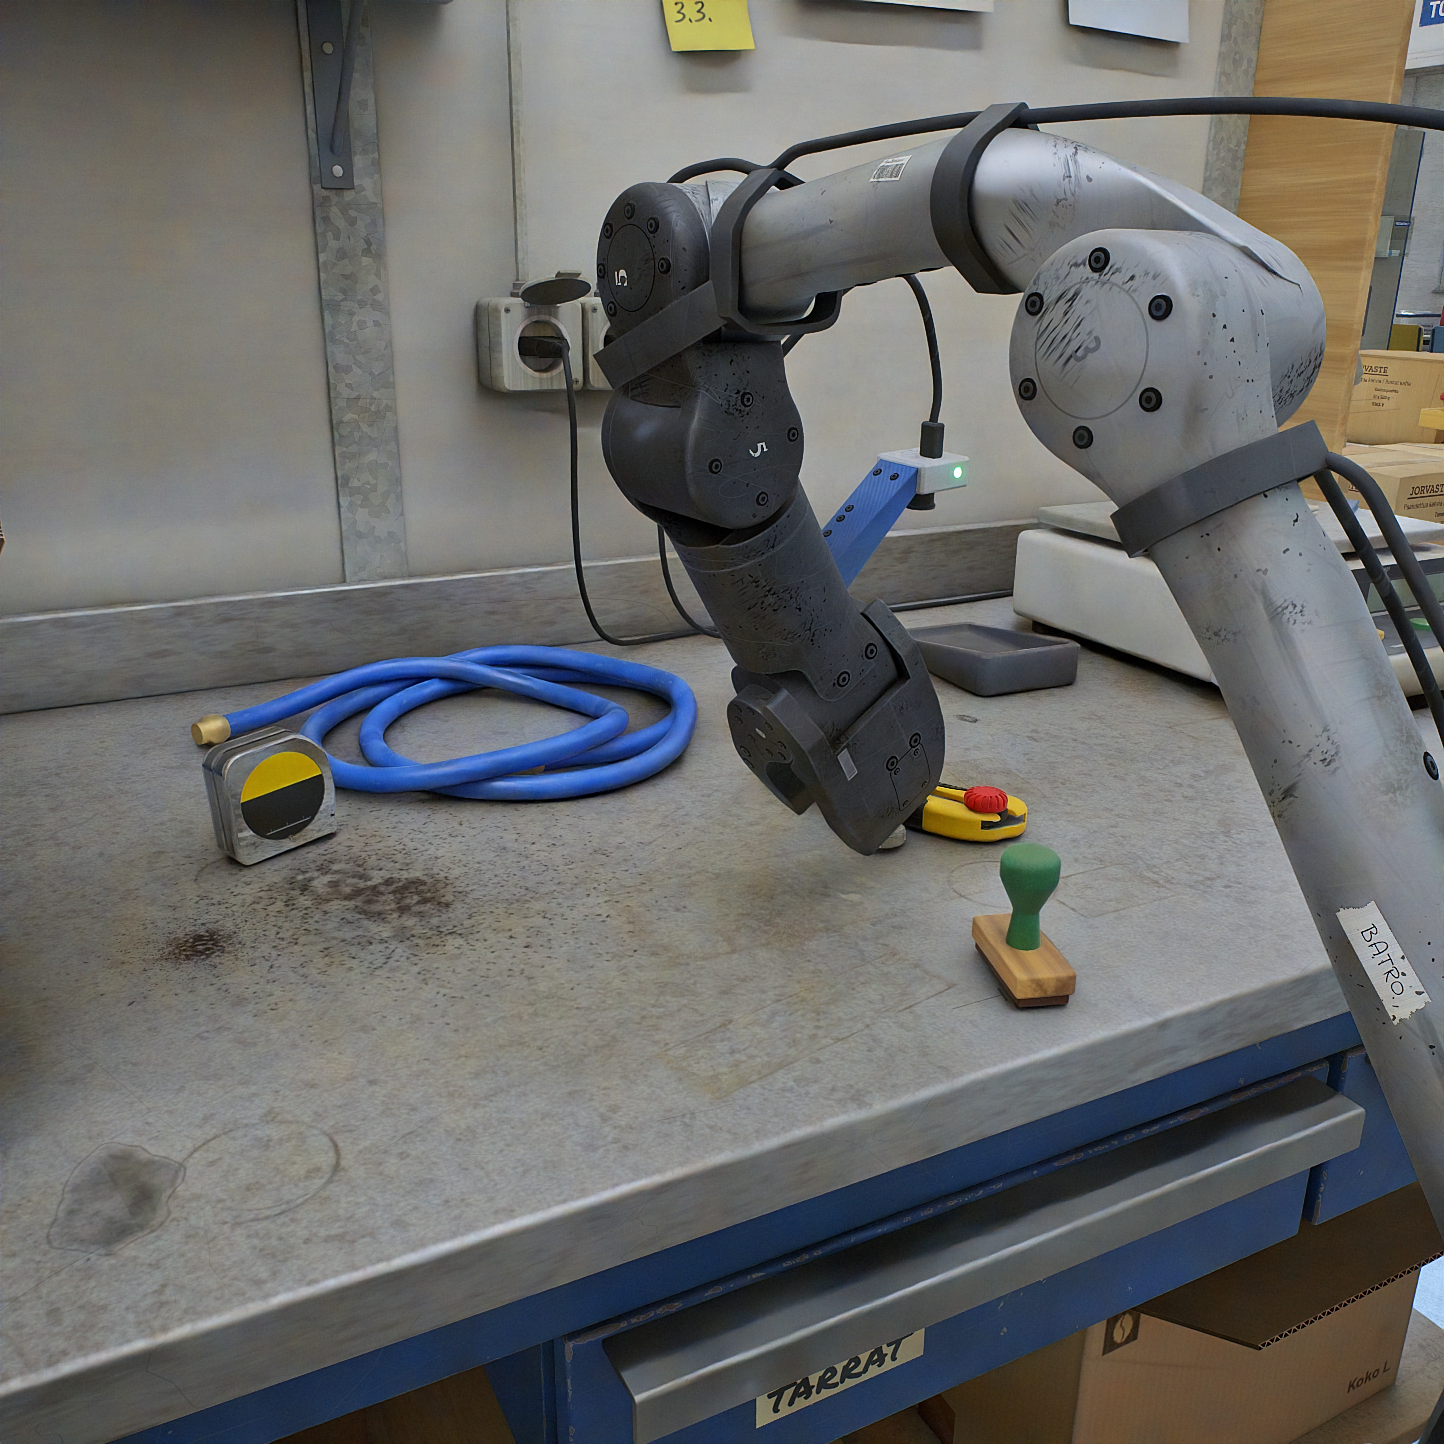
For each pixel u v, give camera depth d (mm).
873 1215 581
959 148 423
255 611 1013
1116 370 370
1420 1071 359
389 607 1060
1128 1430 997
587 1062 550
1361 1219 955
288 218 969
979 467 1325
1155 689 1043
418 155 997
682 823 784
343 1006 589
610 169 1067
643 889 702
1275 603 367
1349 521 389
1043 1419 994
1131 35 1255
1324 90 1268
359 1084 534
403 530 1073
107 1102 520
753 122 1110
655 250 520
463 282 1040
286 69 940
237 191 949
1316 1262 897
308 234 979
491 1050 557
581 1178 481
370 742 864
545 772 860
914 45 1156
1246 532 366
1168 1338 985
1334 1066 730
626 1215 478
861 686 649
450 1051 556
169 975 612
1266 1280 885
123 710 967
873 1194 577
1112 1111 637
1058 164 411
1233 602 373
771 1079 540
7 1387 390
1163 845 762
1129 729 952
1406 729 365
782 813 800
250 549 1026
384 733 926
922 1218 599
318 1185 475
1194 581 379
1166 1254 698
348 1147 496
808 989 607
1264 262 379
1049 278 383
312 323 998
